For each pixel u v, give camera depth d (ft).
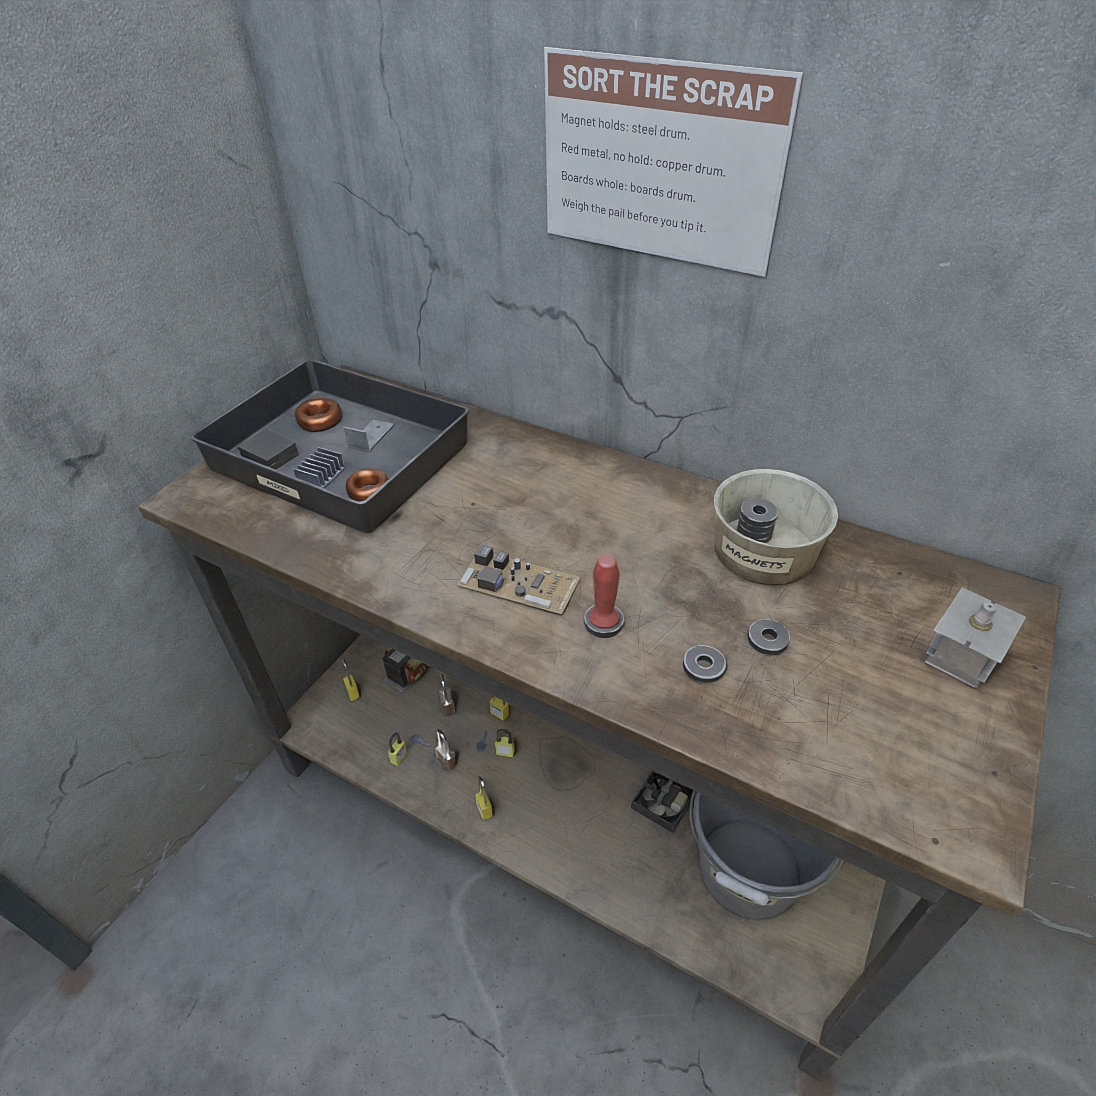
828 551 3.826
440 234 4.162
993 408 3.281
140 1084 4.634
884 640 3.408
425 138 3.844
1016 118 2.645
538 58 3.325
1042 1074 4.588
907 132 2.826
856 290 3.262
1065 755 4.234
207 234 4.199
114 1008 4.936
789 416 3.790
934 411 3.416
